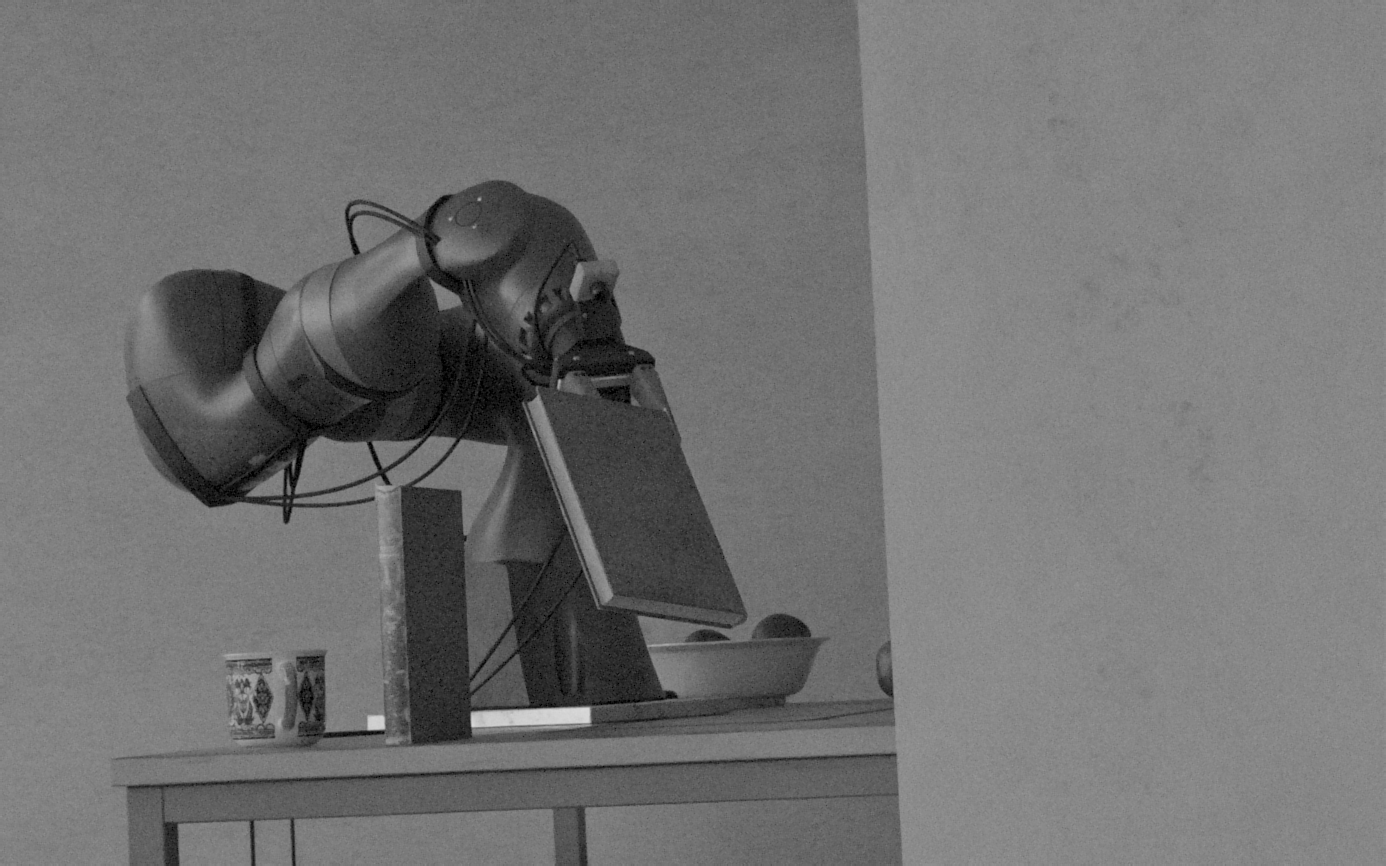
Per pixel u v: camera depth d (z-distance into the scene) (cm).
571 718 343.8
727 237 479.4
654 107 483.1
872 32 213.4
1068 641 208.3
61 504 502.7
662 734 282.7
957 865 209.2
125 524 500.0
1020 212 210.4
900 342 211.9
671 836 476.7
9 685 503.2
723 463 477.8
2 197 507.8
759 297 477.8
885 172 212.7
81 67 505.7
